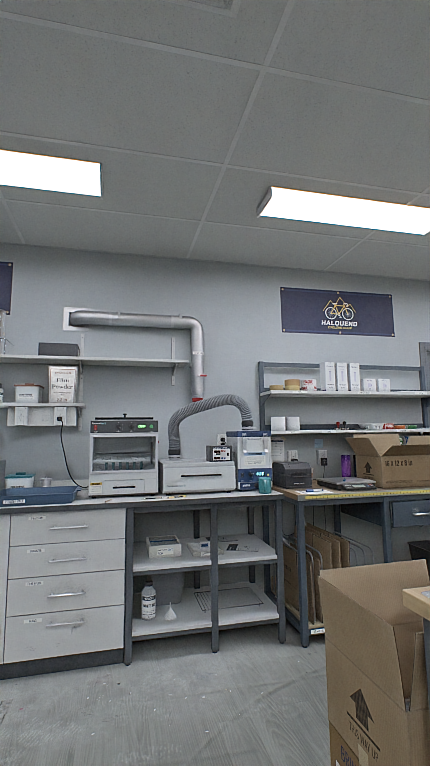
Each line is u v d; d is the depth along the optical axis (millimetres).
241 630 2744
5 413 2943
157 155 2128
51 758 1679
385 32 1488
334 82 1696
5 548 2259
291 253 3322
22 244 3099
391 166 2244
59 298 3132
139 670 2295
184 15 1419
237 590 2986
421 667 1032
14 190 2420
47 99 1767
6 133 1959
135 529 3052
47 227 2856
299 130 1967
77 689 2131
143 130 1954
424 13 1422
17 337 3026
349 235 3029
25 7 1385
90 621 2313
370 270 3695
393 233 3007
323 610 1420
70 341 3111
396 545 3537
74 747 1736
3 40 1500
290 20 1441
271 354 3486
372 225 2749
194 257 3375
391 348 3774
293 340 3551
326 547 2692
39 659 2274
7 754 1703
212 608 2488
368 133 1993
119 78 1667
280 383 3472
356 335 3703
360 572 1523
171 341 3295
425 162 2214
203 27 1461
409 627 1511
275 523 2666
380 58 1592
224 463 2747
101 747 1734
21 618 2235
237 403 2954
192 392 3191
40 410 2803
